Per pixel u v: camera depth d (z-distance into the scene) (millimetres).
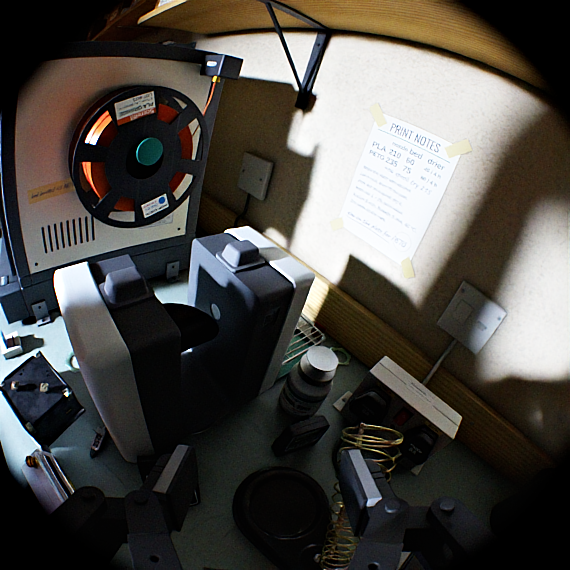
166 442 283
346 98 427
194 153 458
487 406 377
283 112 523
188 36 657
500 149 291
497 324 348
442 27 212
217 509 264
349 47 383
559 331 282
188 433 308
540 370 311
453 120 324
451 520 57
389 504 70
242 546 231
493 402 378
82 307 182
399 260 452
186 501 90
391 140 400
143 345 183
